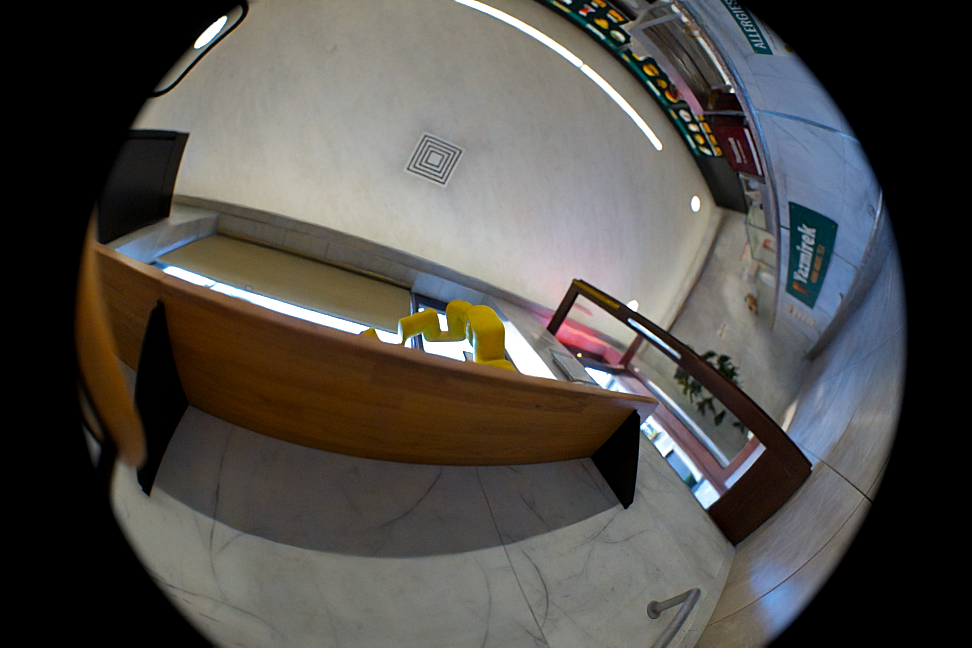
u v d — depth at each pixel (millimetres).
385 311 1349
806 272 631
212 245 850
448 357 375
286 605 91
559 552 374
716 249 2855
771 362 1826
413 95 1275
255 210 1136
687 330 3248
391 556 261
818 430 349
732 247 2564
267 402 278
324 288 1219
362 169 1512
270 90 685
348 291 1337
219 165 834
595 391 534
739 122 400
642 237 2683
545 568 330
